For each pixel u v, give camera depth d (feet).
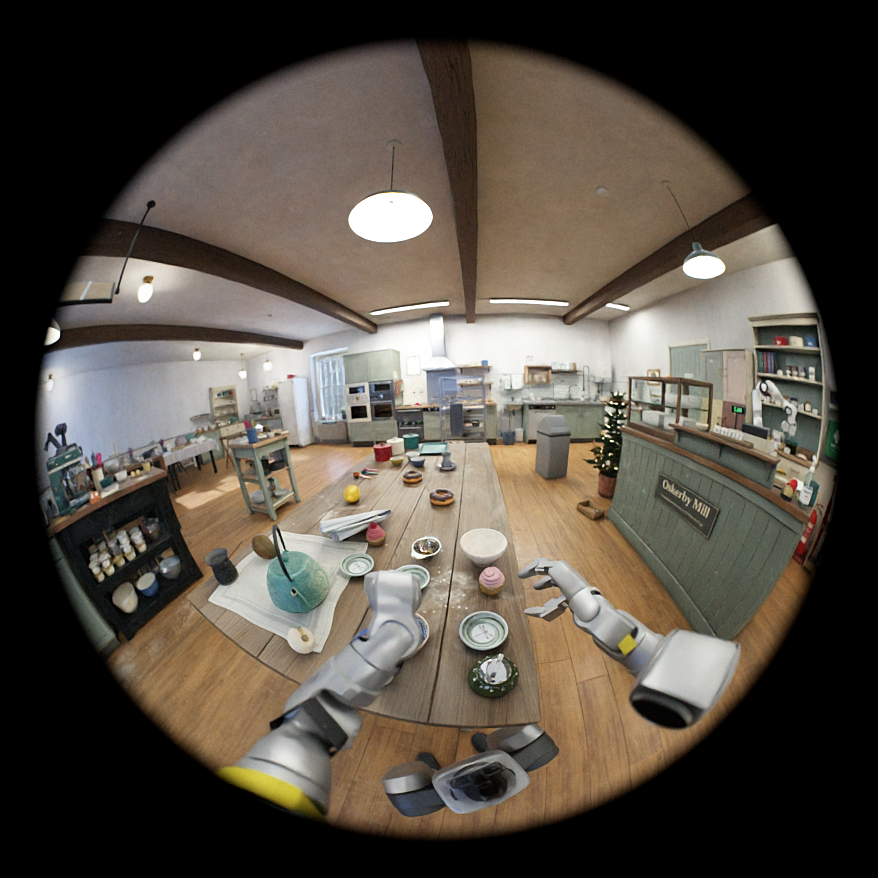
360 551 2.079
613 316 12.532
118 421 5.275
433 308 14.164
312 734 0.198
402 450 5.567
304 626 1.127
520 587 1.522
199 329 7.652
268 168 1.545
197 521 5.818
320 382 19.381
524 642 1.028
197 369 13.199
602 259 5.963
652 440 3.962
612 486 6.896
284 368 18.879
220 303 6.557
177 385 11.167
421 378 17.308
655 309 8.181
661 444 3.625
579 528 5.787
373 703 0.654
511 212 4.480
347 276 8.251
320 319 13.288
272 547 1.801
